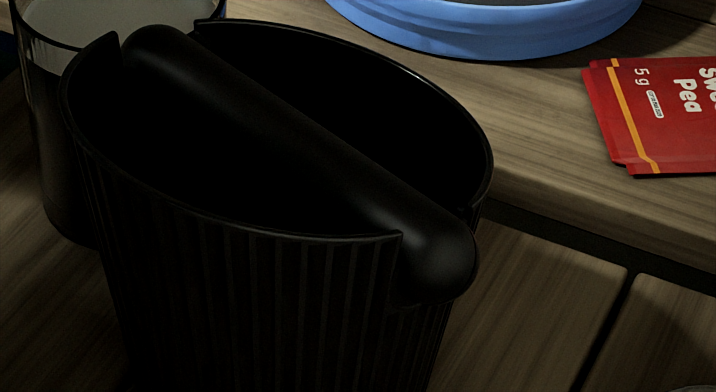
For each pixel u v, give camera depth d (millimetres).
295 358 462
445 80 679
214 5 584
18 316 573
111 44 498
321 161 468
